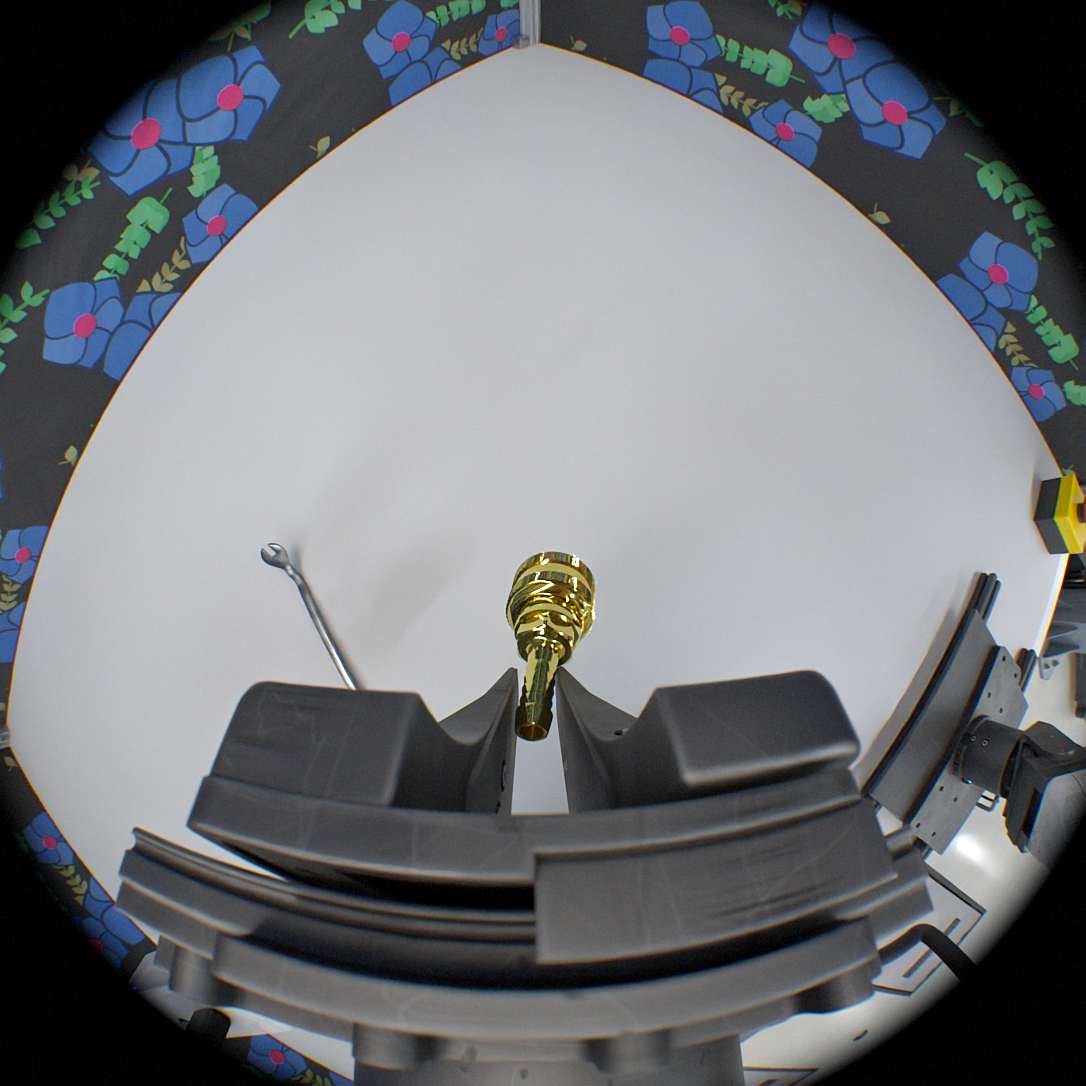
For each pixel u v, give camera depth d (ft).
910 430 0.987
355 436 0.970
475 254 1.002
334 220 1.011
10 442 0.642
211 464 0.964
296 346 0.984
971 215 0.684
